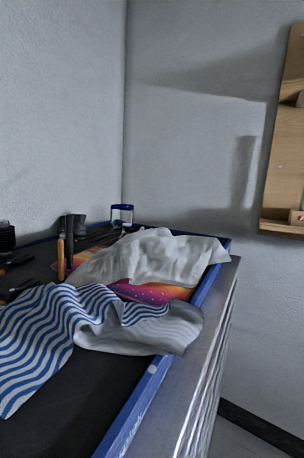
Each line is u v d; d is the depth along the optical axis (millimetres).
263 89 610
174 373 235
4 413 168
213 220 734
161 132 787
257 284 691
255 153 642
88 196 754
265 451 716
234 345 758
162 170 806
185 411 197
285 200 610
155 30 745
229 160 682
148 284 370
